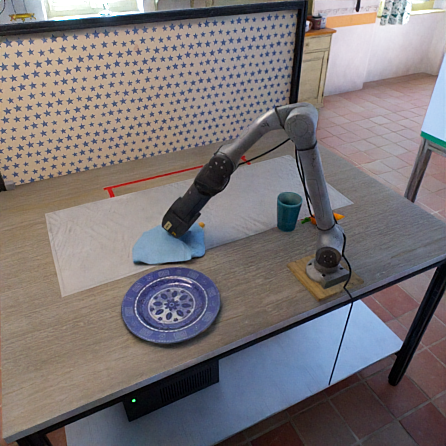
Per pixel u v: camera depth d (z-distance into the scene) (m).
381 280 1.082
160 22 1.422
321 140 3.750
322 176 0.912
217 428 1.342
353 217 1.322
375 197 1.421
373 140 3.738
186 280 1.065
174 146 1.728
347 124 4.058
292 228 1.261
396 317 2.014
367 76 5.172
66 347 0.914
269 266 1.130
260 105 1.808
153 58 1.481
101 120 1.523
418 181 2.076
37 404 0.803
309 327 1.683
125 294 1.017
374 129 3.947
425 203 2.858
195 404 1.412
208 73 1.611
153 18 1.384
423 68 5.545
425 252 1.173
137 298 1.011
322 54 3.882
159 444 1.302
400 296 2.128
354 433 1.547
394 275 1.098
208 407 1.402
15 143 1.431
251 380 1.486
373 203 1.389
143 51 1.451
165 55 1.495
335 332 1.661
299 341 1.626
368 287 1.069
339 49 4.503
